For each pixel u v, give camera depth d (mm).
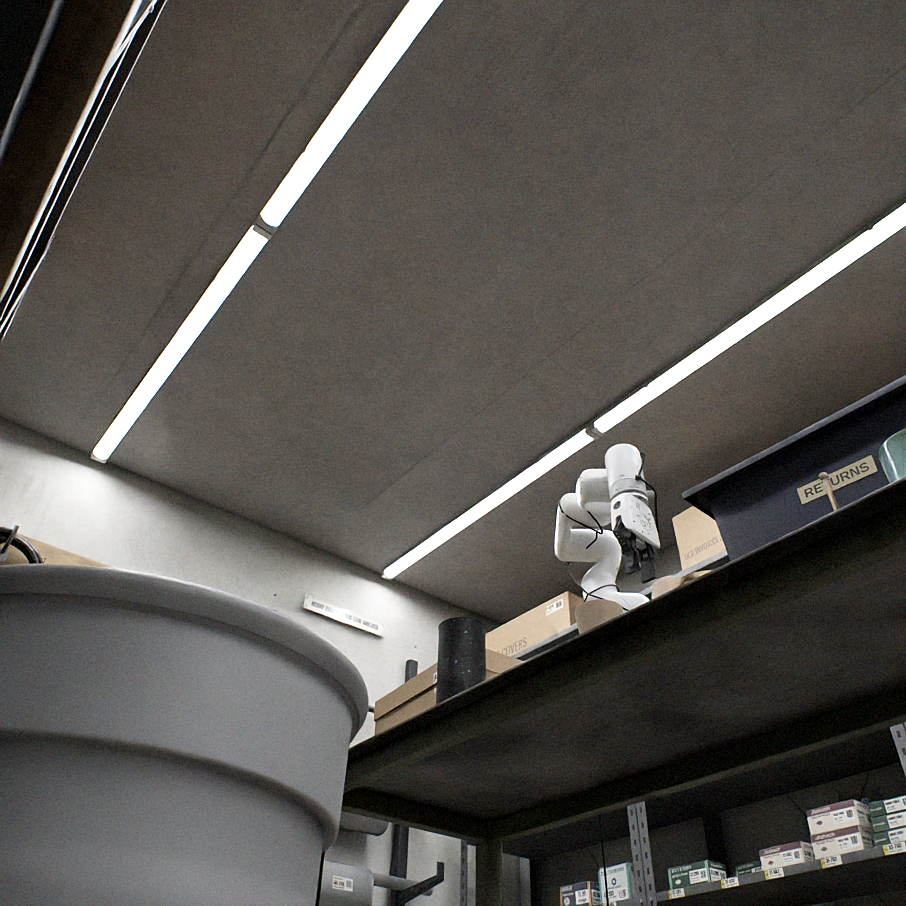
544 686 1304
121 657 709
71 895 599
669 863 3179
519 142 2304
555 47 2099
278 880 727
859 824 2250
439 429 3271
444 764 1694
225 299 2772
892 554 957
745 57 2106
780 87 2165
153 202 2483
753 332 2838
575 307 2763
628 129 2268
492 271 2652
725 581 1098
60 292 2765
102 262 2664
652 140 2292
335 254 2615
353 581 4022
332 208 2484
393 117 2255
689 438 3284
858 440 1165
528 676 1346
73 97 555
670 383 2964
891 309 2745
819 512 1168
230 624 764
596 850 3489
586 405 3143
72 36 523
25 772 648
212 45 2112
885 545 943
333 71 2160
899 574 1075
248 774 722
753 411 3152
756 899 2578
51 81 546
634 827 2812
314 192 2443
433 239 2561
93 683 688
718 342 2815
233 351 2960
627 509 1556
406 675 3882
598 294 2718
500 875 1949
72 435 3353
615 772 1708
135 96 2223
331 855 3233
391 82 2180
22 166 597
